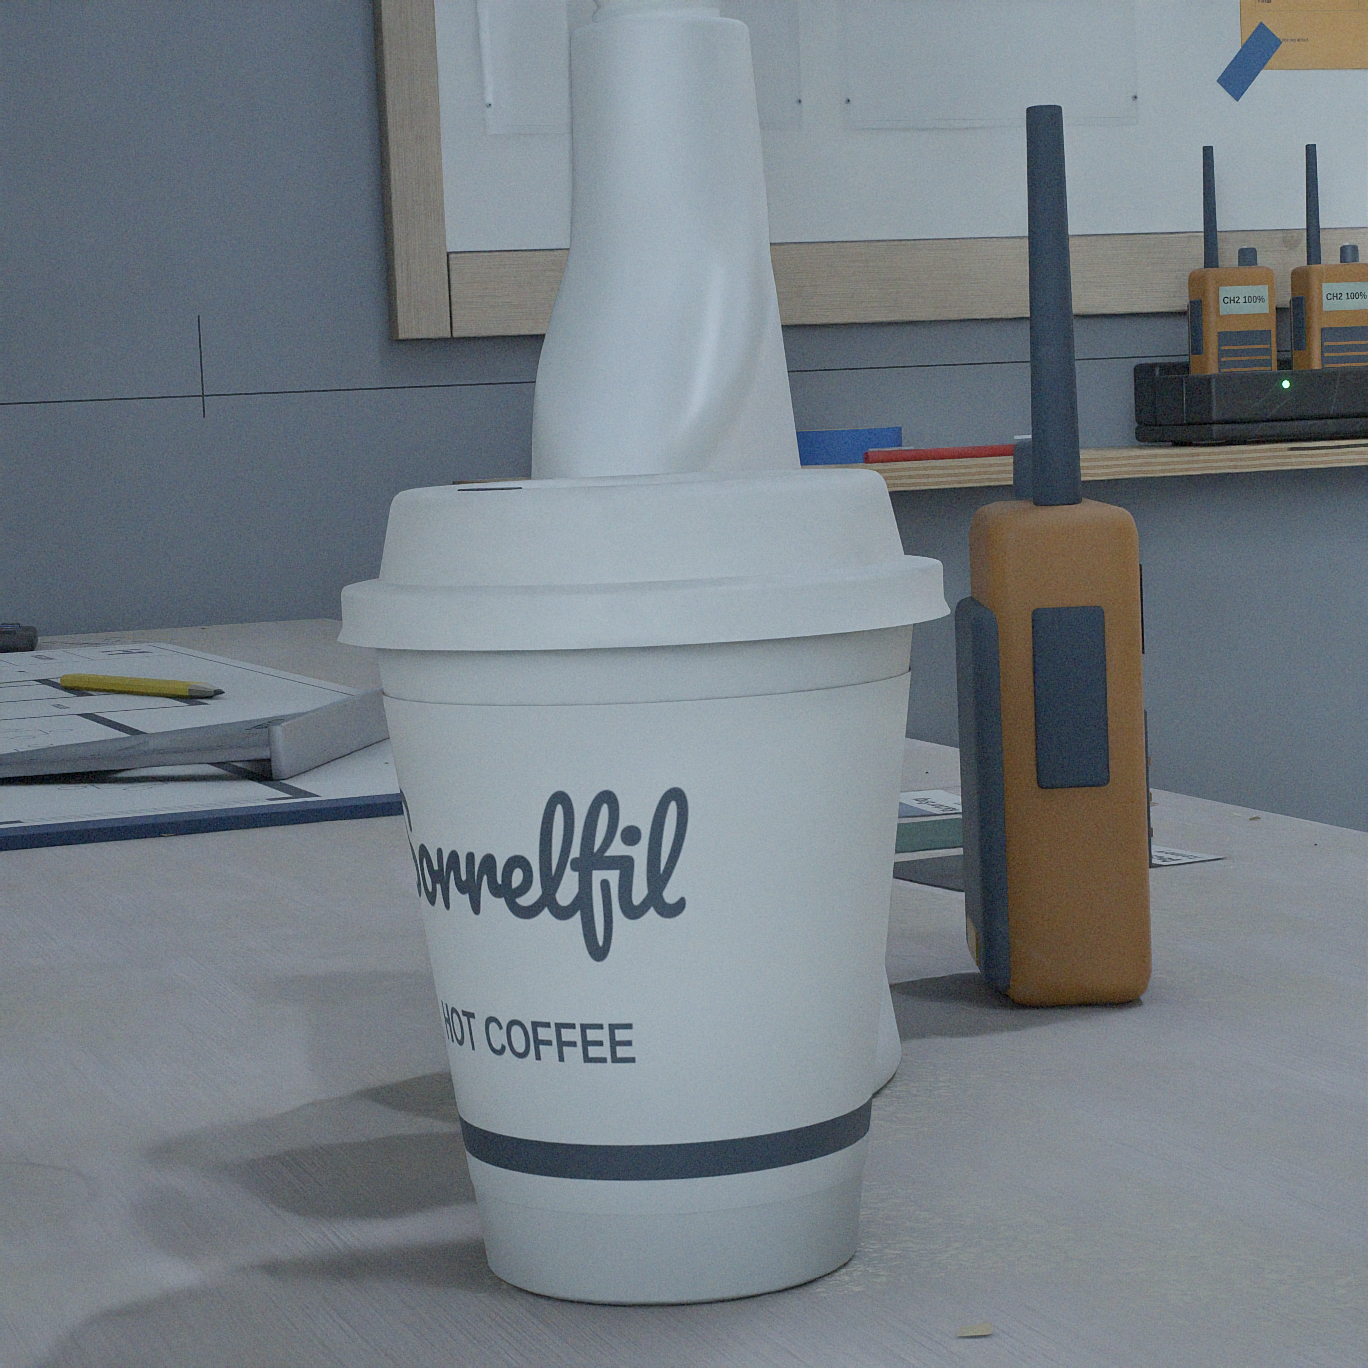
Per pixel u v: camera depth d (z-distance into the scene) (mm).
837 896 498
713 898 487
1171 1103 626
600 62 649
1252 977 754
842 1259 516
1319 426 2333
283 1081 684
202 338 2234
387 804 1127
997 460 2223
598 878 486
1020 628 715
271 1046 723
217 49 2224
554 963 491
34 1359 487
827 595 481
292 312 2254
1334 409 2337
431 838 503
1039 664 714
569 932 489
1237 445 2323
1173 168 2458
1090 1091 640
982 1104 633
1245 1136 595
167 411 2230
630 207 646
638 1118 493
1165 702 2503
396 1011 758
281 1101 664
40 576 2208
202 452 2240
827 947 498
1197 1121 609
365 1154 613
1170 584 2498
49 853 1068
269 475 2256
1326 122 2499
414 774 504
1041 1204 552
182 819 1101
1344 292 2381
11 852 1075
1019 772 719
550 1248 504
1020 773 719
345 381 2270
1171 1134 600
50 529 2208
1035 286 719
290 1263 536
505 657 483
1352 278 2383
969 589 2441
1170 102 2453
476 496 489
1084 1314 487
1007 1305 493
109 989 805
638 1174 495
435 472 2296
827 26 2356
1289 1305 487
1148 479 2485
